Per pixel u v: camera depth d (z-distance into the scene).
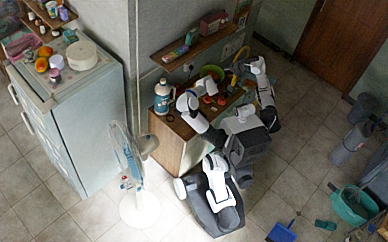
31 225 2.633
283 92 3.974
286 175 3.271
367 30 3.336
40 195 2.817
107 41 2.069
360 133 2.942
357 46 3.556
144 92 2.401
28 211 2.705
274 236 2.860
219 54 3.009
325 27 3.731
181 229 2.815
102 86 1.986
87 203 2.844
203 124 1.827
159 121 2.588
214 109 2.668
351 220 2.942
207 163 2.549
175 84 2.633
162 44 2.170
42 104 1.739
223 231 2.658
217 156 2.332
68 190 2.891
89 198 2.875
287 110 3.803
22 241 2.531
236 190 2.925
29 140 3.144
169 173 3.122
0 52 2.923
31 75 1.873
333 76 4.060
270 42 4.398
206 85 1.945
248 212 2.984
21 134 3.172
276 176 3.251
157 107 2.505
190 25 2.284
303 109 3.847
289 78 4.141
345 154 3.216
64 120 1.895
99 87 1.969
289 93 3.977
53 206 2.775
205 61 2.874
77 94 1.842
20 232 2.576
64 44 2.062
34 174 2.932
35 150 3.087
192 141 2.576
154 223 2.818
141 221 2.773
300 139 3.569
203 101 2.711
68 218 2.732
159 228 2.796
